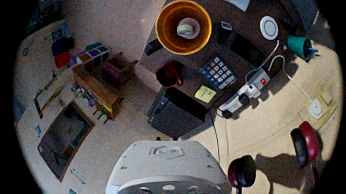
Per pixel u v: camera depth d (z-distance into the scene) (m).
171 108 0.546
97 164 0.548
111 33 1.094
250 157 0.132
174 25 0.268
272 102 0.258
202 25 0.239
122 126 0.969
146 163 0.061
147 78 1.455
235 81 0.360
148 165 0.058
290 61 0.200
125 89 1.300
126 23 0.970
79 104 0.766
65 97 0.656
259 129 0.266
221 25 0.213
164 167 0.057
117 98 0.816
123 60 1.359
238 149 0.305
